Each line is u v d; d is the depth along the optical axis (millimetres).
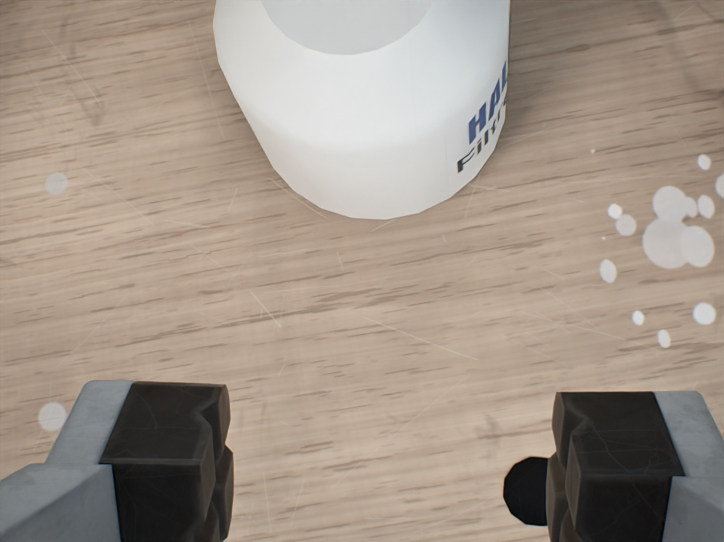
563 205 313
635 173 313
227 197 326
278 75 257
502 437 298
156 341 317
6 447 314
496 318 307
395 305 311
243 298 317
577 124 319
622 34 325
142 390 110
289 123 262
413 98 255
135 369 316
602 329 303
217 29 271
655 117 317
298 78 254
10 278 328
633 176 313
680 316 301
